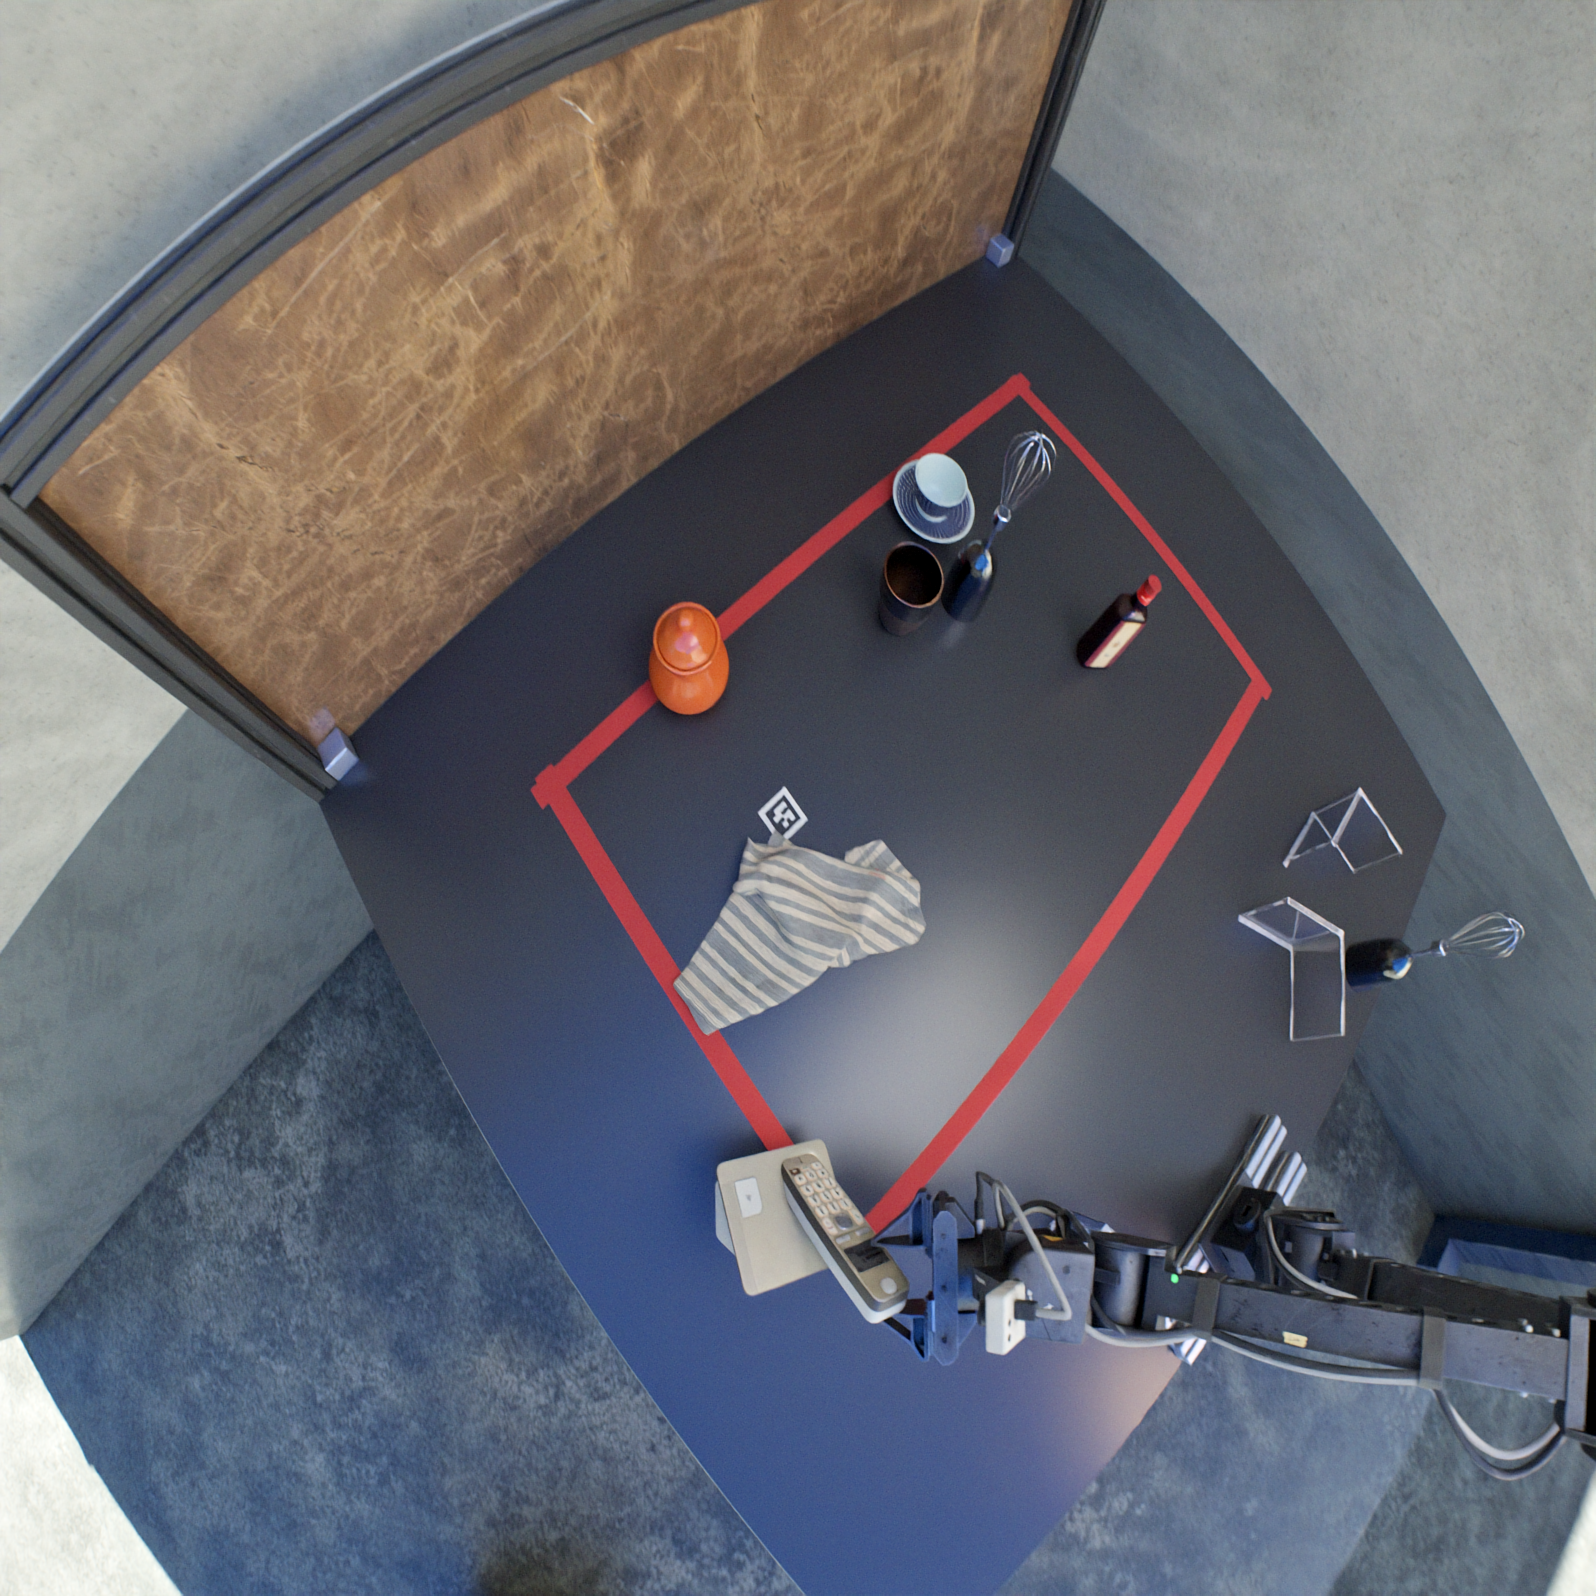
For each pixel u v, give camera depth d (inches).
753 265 30.34
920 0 22.47
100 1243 54.82
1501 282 21.36
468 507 29.33
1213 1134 29.43
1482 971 41.62
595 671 34.38
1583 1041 33.48
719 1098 29.94
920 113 28.38
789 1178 24.83
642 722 33.78
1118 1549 50.32
